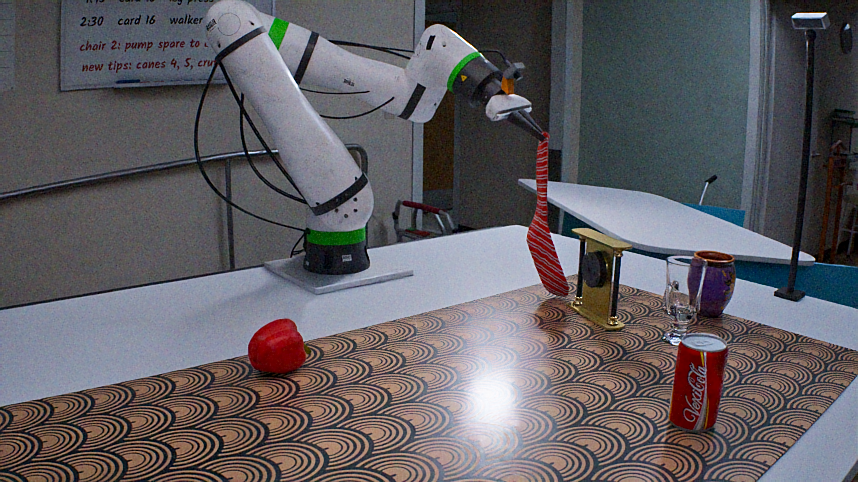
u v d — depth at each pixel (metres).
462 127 5.861
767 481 0.683
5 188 2.561
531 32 5.057
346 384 0.954
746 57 3.673
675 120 4.158
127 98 2.854
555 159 4.783
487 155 5.651
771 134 3.822
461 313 1.269
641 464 0.738
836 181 5.201
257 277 1.487
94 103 2.759
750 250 2.000
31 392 0.855
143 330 1.135
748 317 1.248
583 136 4.799
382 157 3.807
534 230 1.369
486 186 5.711
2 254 2.598
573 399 0.913
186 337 1.114
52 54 2.584
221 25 1.154
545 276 1.360
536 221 1.373
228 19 1.153
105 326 1.142
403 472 0.729
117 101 2.827
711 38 3.844
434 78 1.409
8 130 2.523
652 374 0.990
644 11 4.209
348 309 1.289
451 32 1.393
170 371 0.973
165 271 3.130
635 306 1.314
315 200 1.274
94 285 2.910
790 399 0.880
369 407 0.885
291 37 1.356
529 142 5.242
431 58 1.380
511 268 1.600
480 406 0.893
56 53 2.595
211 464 0.722
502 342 1.125
